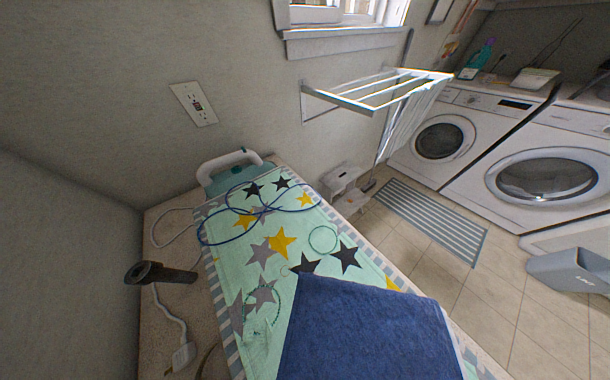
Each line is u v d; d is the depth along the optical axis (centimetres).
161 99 35.4
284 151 72.3
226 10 33.1
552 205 98.9
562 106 81.9
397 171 186.0
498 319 90.9
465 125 112.9
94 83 28.5
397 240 126.1
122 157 37.4
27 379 17.1
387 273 24.3
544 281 101.5
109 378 22.6
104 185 38.5
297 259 25.9
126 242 37.6
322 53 52.4
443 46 107.1
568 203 93.4
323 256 26.2
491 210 129.7
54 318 21.2
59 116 28.3
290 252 26.8
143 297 31.8
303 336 18.4
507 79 113.9
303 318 19.5
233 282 23.9
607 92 78.9
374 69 76.5
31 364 17.8
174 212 46.8
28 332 18.8
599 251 90.4
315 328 18.8
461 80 115.4
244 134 54.0
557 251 99.8
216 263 25.8
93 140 32.7
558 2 99.4
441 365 16.5
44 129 28.2
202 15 31.5
